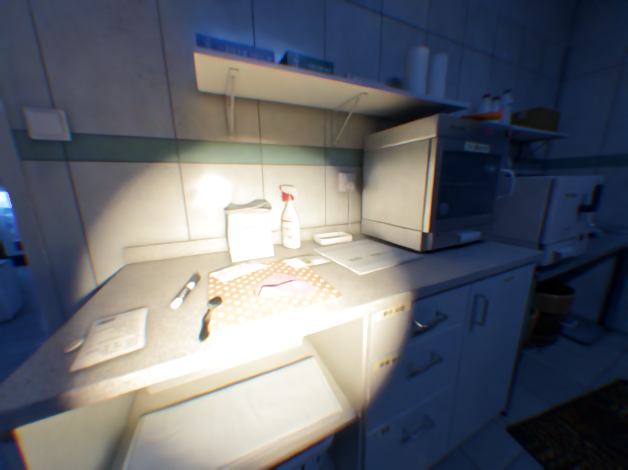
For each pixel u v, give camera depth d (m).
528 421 1.032
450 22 1.190
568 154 1.763
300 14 0.872
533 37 1.510
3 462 0.916
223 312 0.467
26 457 0.317
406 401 0.660
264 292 0.530
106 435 0.516
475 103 1.391
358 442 0.635
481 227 0.912
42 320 1.885
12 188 0.634
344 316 0.474
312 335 0.885
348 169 1.094
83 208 0.710
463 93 1.330
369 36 1.010
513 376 1.003
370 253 0.830
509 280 0.790
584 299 1.765
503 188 0.957
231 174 0.875
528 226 0.894
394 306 0.558
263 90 0.772
